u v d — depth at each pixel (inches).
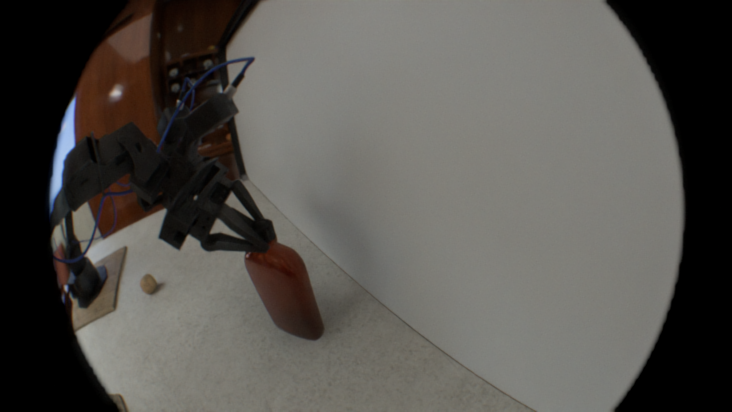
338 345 13.31
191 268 19.22
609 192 3.97
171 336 12.30
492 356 9.30
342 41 9.50
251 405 9.28
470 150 7.18
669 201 2.05
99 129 20.95
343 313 15.51
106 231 27.49
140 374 8.36
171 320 13.59
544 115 4.86
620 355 3.60
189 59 37.01
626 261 3.75
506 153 6.23
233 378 10.62
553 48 3.77
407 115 8.63
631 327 3.39
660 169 2.25
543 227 5.99
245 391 10.01
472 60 5.78
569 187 4.97
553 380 6.48
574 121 4.23
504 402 8.68
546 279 6.30
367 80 9.43
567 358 5.87
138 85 24.48
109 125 22.66
